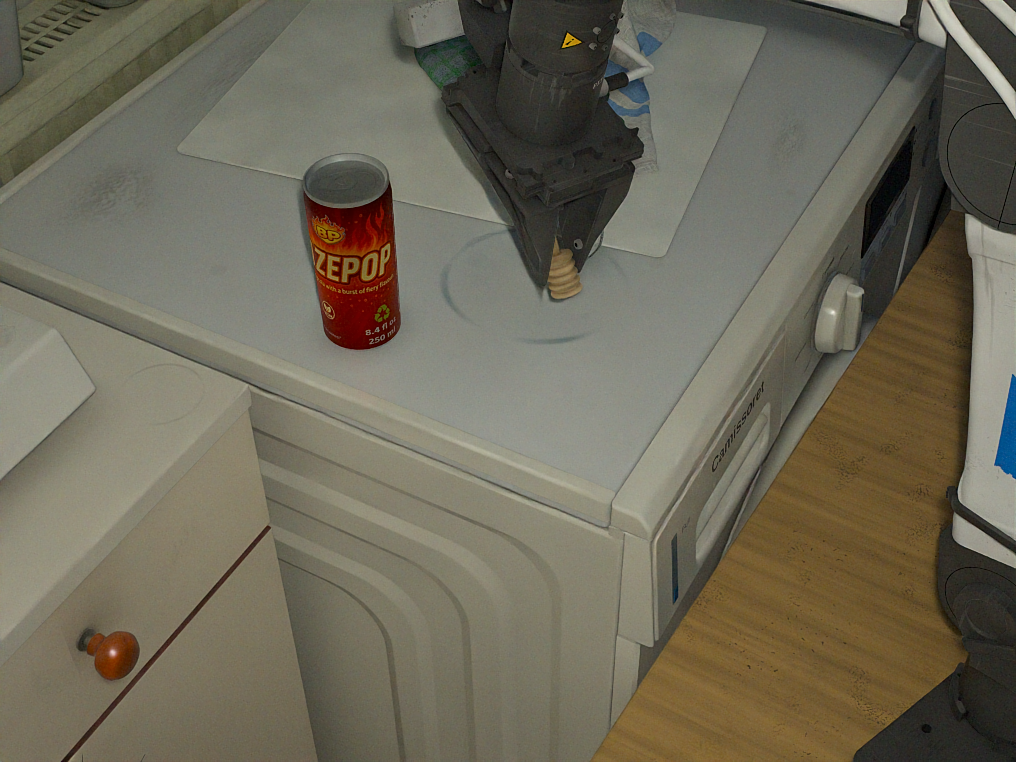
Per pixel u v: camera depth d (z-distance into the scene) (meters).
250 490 0.972
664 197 1.051
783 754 0.805
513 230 1.028
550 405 0.902
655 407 0.900
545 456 0.871
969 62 0.559
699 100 1.142
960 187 0.593
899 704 0.827
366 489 0.973
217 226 1.036
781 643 0.859
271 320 0.963
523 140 0.809
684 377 0.919
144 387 0.915
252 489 0.974
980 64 0.547
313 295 0.980
